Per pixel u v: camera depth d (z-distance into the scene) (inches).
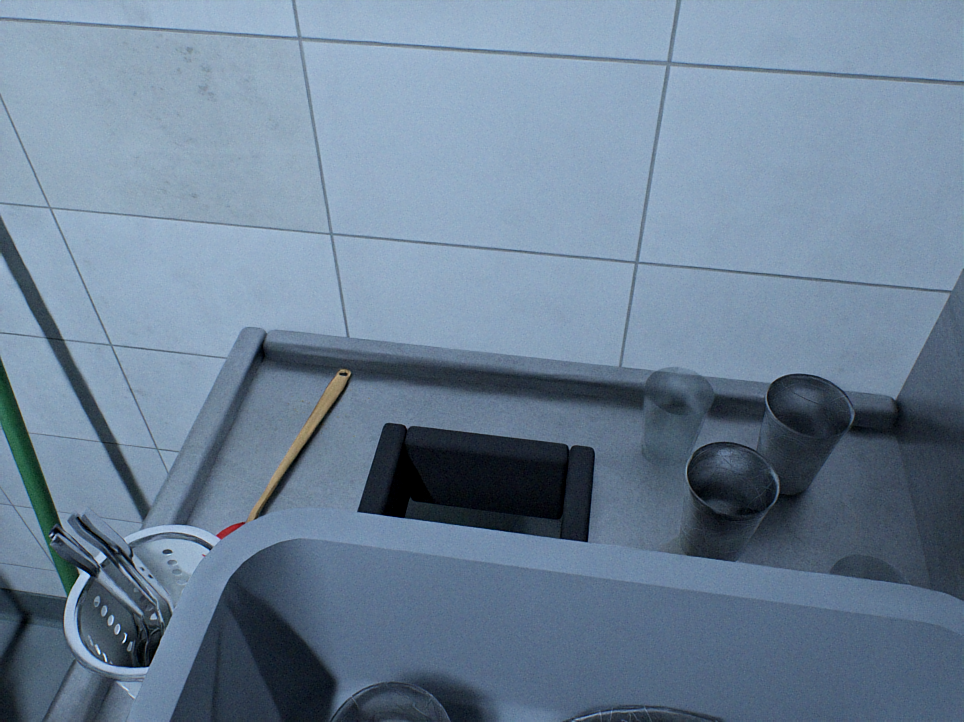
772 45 25.50
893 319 32.04
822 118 26.87
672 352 35.03
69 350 41.21
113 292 37.79
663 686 24.07
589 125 28.32
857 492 31.41
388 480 30.54
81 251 36.28
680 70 26.49
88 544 55.21
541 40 26.51
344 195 31.98
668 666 23.44
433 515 46.43
